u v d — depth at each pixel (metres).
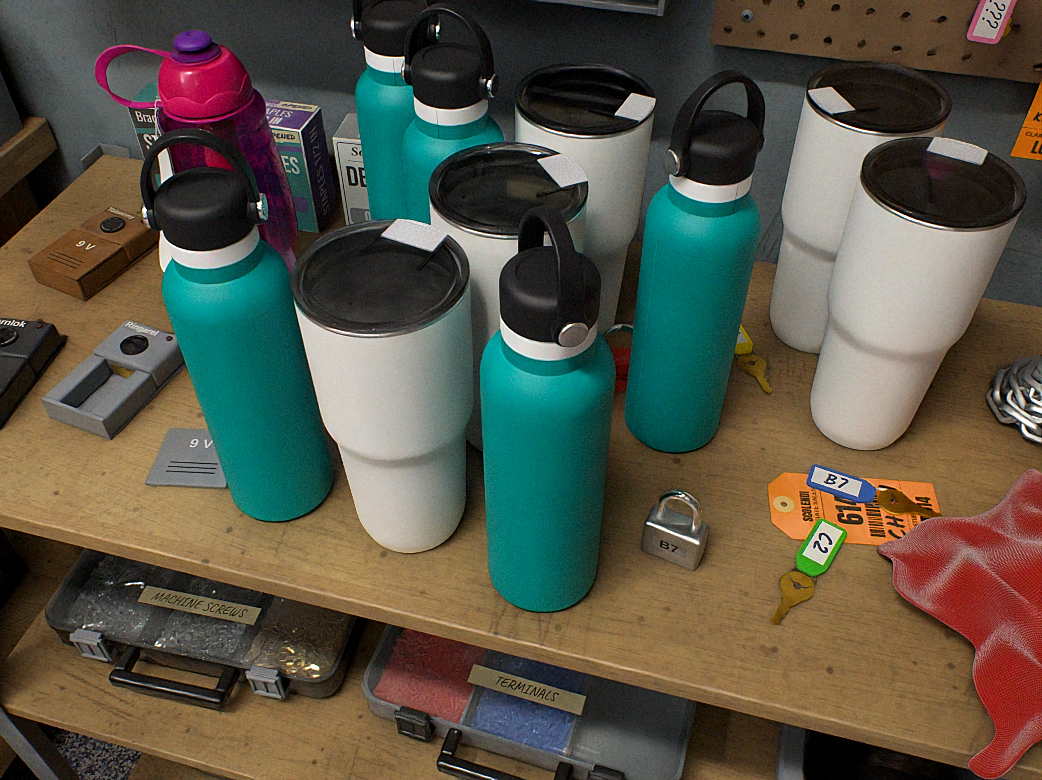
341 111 0.919
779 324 0.789
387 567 0.641
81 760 1.441
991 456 0.712
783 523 0.667
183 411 0.743
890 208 0.568
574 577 0.592
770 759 0.936
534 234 0.473
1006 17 0.641
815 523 0.663
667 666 0.590
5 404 0.729
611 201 0.666
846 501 0.680
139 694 0.982
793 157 0.699
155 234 0.884
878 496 0.681
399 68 0.675
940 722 0.565
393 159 0.715
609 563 0.644
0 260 0.878
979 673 0.562
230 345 0.544
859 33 0.716
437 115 0.622
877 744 0.571
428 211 0.665
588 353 0.479
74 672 0.999
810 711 0.569
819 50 0.733
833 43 0.726
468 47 0.626
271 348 0.560
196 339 0.543
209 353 0.549
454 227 0.555
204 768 0.940
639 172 0.668
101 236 0.864
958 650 0.598
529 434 0.492
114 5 0.905
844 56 0.731
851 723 0.565
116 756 1.446
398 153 0.711
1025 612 0.579
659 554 0.643
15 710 0.973
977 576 0.582
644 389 0.678
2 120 0.975
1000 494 0.687
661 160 0.863
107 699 0.978
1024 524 0.629
